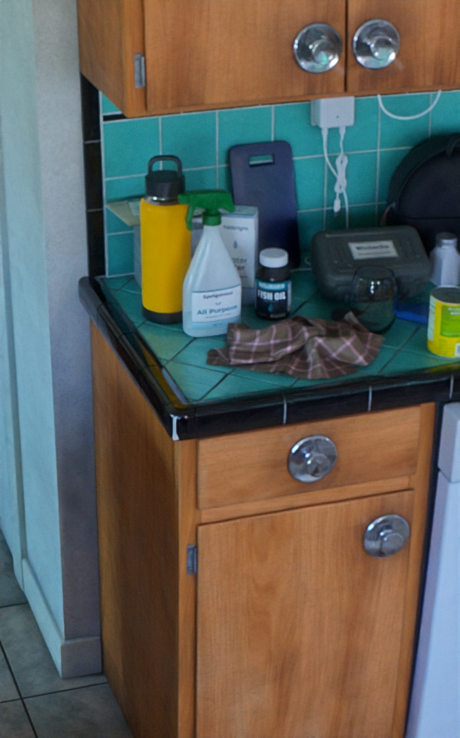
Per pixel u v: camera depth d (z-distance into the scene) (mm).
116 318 2884
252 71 2564
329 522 2787
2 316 3463
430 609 2910
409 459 2751
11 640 3677
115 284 3024
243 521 2745
